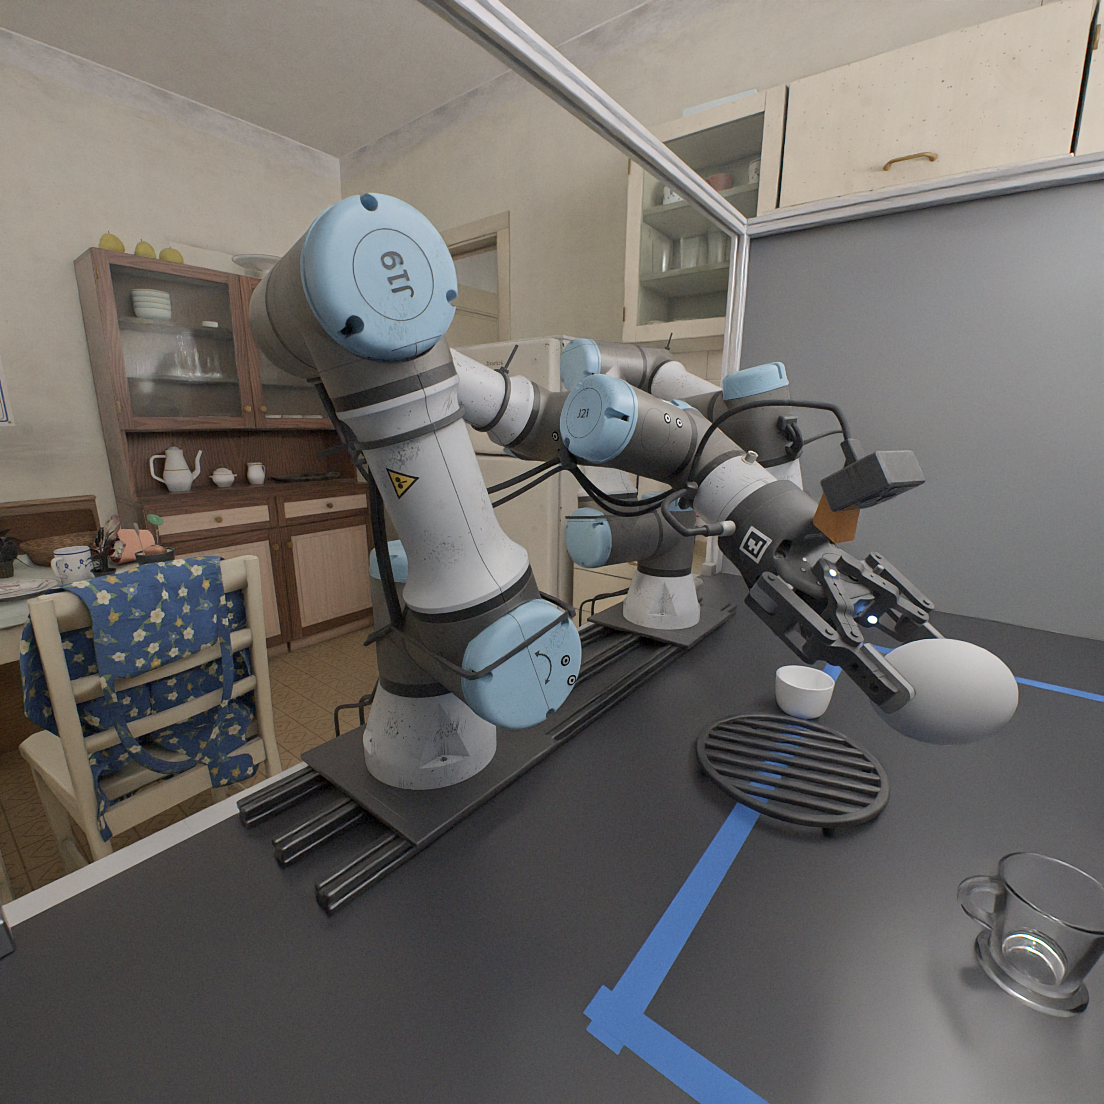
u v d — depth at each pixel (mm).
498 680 336
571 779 521
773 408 516
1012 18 1060
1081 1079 268
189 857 417
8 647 1238
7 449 2066
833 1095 267
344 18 1868
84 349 2206
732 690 700
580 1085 273
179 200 2376
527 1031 299
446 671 361
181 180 2368
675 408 420
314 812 471
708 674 745
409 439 291
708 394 578
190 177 2393
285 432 2936
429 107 2439
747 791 482
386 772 467
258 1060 280
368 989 321
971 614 978
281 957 339
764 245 1072
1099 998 309
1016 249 838
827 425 1068
